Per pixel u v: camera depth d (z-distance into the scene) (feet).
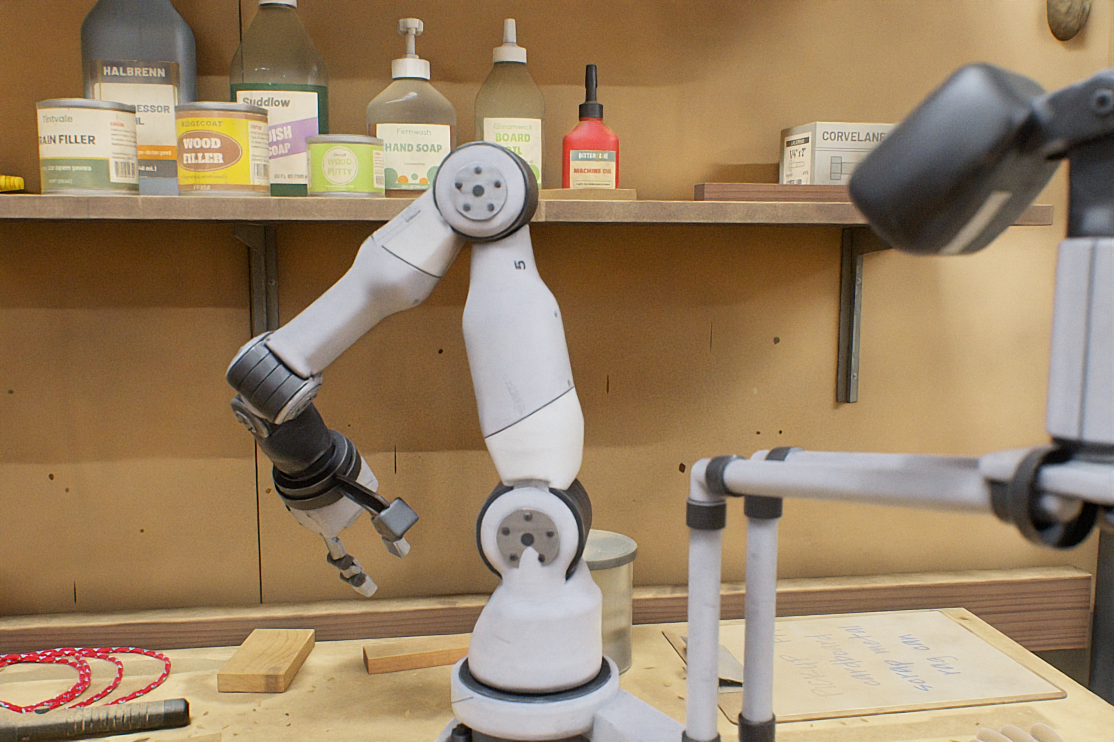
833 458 1.837
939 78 3.779
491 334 2.300
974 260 3.890
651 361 3.754
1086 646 4.032
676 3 3.603
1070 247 1.267
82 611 3.568
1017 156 1.278
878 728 2.944
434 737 2.885
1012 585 3.949
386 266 2.317
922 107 1.289
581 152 3.350
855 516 3.951
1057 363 1.294
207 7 3.381
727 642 3.538
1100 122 1.225
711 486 1.902
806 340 3.831
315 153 2.836
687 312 3.750
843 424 3.896
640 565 3.847
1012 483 1.269
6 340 3.420
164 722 2.912
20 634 3.426
